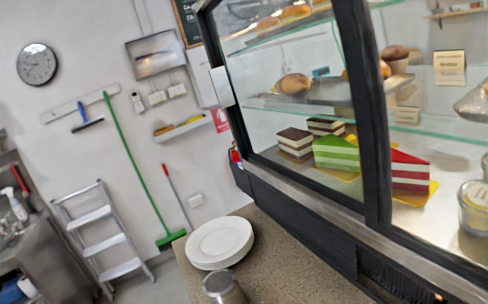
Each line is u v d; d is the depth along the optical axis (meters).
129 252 1.768
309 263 0.491
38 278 0.990
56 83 1.352
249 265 0.537
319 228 0.441
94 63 1.441
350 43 0.228
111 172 1.620
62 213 1.464
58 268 1.250
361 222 0.339
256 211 0.736
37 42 1.243
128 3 1.452
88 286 1.504
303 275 0.466
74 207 1.534
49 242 1.292
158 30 1.581
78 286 1.371
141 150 1.690
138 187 1.724
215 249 0.576
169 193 1.837
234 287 0.400
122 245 1.735
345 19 0.219
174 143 1.787
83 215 1.571
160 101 1.650
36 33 1.227
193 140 1.847
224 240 0.601
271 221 0.670
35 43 1.210
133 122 1.631
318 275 0.454
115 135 1.591
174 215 1.884
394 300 0.344
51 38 1.279
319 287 0.426
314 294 0.415
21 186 1.317
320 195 0.418
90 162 1.543
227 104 0.603
